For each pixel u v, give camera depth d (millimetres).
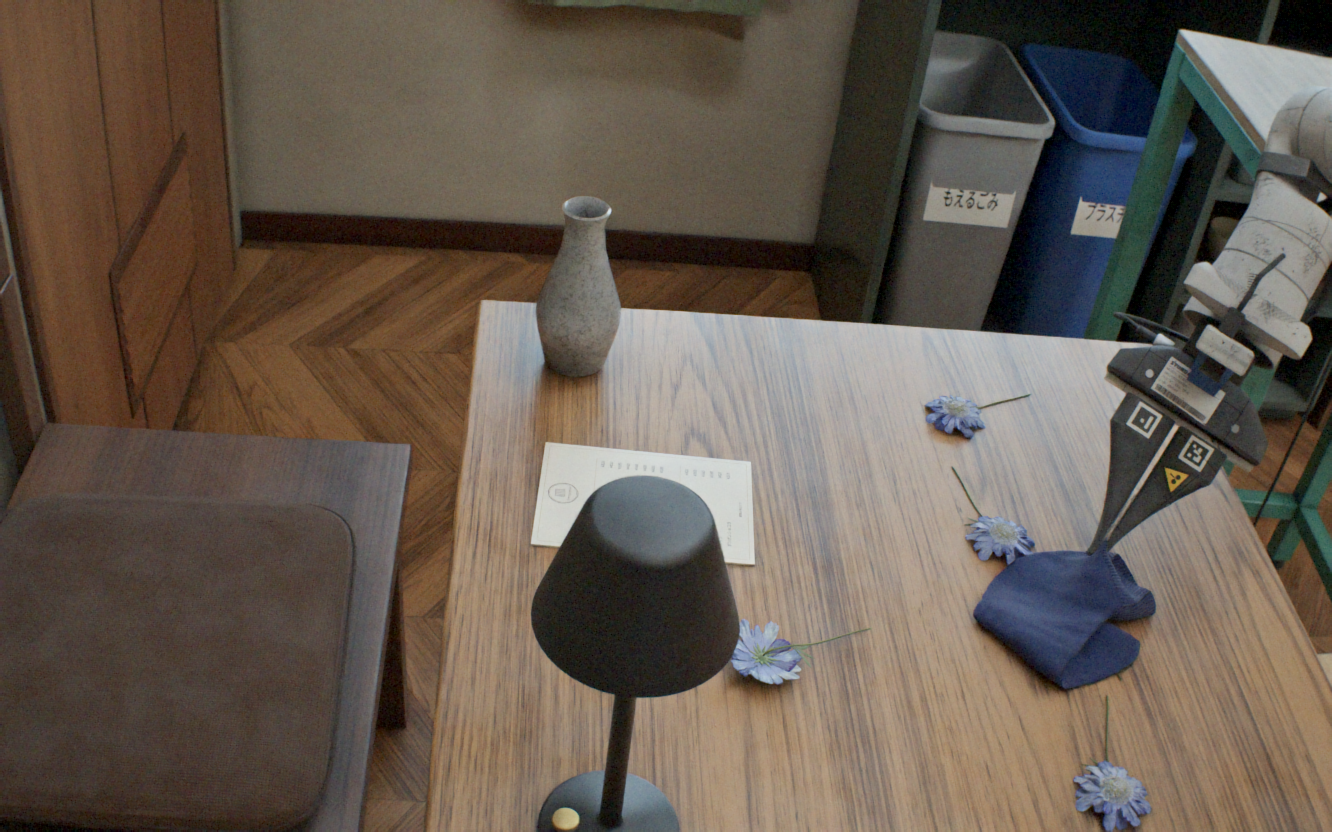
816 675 818
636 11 2236
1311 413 2369
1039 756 782
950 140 1984
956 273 2144
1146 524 963
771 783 749
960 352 1113
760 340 1094
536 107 2339
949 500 962
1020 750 784
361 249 2472
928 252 2116
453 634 812
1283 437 2322
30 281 1355
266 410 2078
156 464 1323
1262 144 1293
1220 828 747
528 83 2309
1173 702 825
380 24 2223
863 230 2146
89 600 1117
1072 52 2261
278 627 1123
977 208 2062
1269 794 770
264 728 1038
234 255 2356
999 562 915
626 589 550
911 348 1110
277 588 1159
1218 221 2234
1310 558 2062
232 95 2282
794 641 838
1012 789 760
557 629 574
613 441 974
